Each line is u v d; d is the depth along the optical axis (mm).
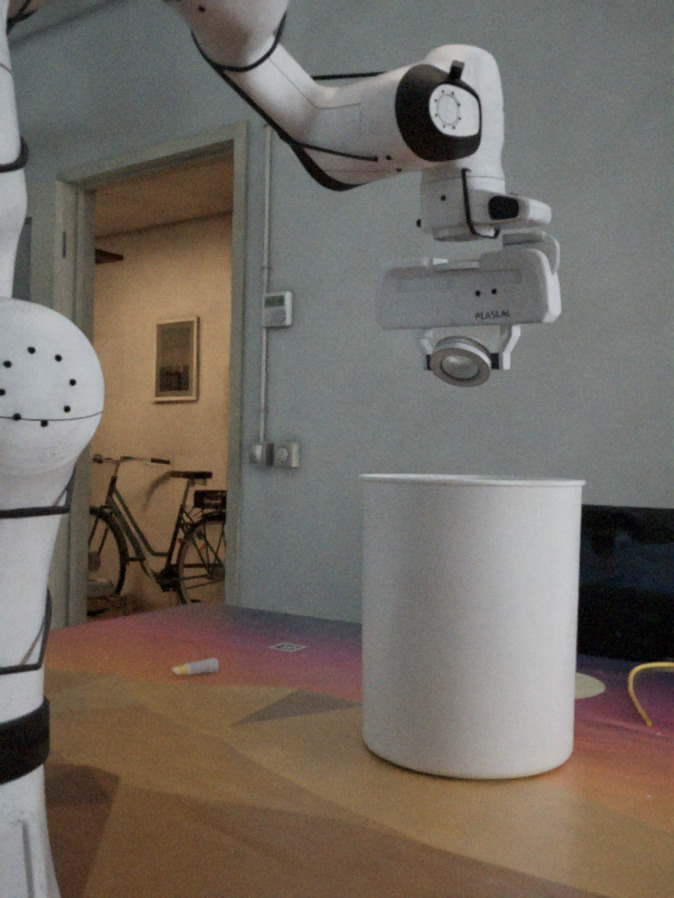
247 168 2652
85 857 654
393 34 2360
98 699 1073
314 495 2483
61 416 464
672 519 1674
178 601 5402
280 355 2564
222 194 5232
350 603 2404
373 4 2399
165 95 2865
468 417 2208
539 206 873
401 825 722
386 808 756
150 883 616
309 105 872
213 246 5687
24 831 512
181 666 1190
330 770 845
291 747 910
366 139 841
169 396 5868
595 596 1757
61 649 1340
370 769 850
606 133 2019
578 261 2051
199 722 989
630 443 1973
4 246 565
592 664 1310
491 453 2170
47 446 465
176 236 5885
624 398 1983
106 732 947
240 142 2655
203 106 2765
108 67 3032
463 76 861
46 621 551
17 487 476
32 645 538
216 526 5623
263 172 2616
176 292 5875
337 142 867
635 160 1979
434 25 2287
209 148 2765
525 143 2134
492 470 2167
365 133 838
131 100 2960
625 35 1998
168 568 5407
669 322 1929
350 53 2441
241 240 2645
